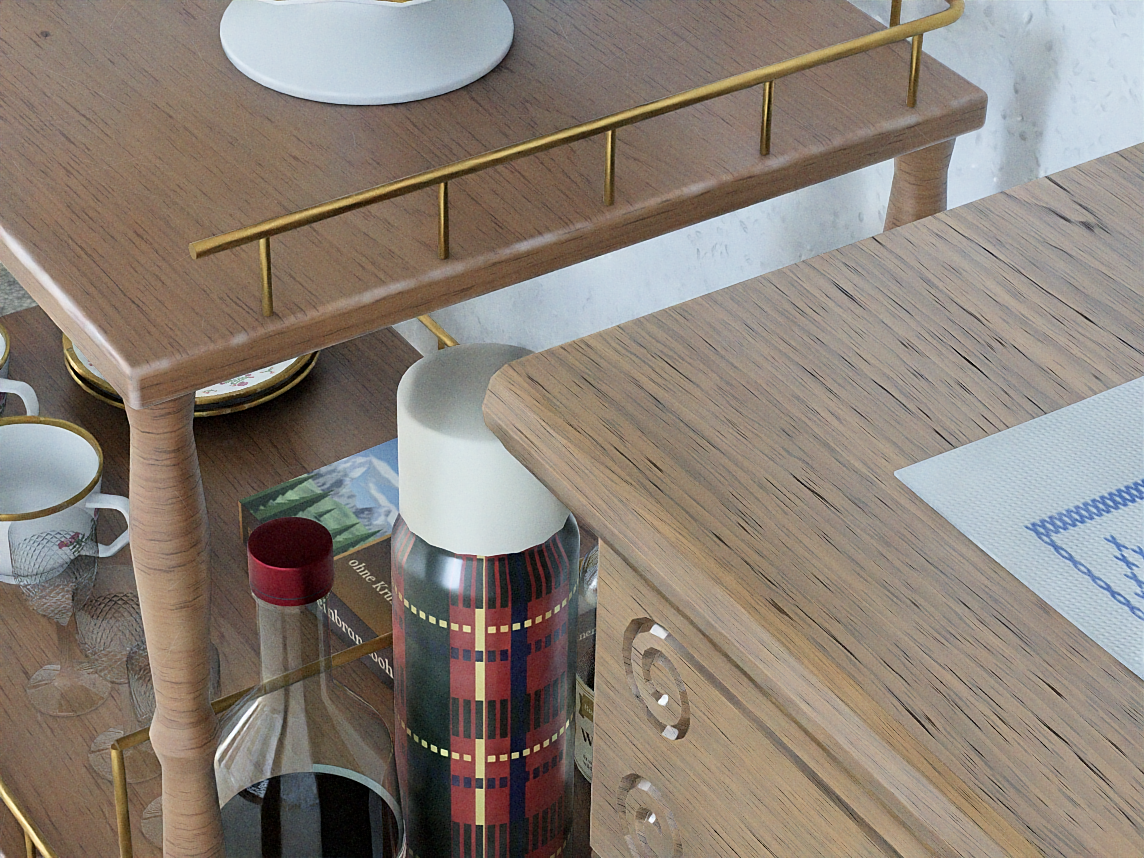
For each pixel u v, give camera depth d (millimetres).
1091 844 679
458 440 1169
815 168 1138
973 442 805
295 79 1157
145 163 1115
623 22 1214
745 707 805
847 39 1206
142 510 1053
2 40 1191
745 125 1147
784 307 860
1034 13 1240
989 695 721
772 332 849
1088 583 756
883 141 1152
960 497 784
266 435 1637
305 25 1173
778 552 765
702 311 857
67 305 1037
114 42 1192
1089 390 828
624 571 837
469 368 1207
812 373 832
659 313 856
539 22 1213
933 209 1199
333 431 1642
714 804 835
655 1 1230
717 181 1114
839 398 823
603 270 1629
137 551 1065
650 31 1208
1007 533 772
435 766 1271
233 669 1474
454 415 1180
